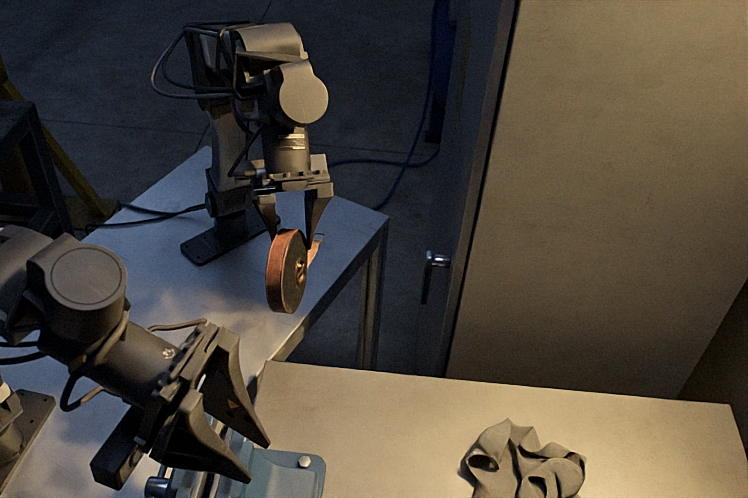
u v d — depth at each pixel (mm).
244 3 4056
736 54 795
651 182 929
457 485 953
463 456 988
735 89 826
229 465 572
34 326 533
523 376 1234
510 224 999
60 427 1024
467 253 1051
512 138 901
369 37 3818
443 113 2988
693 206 950
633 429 1038
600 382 1229
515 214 986
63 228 2291
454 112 1412
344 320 2281
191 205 1425
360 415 1029
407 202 2759
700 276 1038
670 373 1198
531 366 1213
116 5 3947
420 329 1940
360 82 3441
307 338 2214
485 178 949
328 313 2299
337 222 1414
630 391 1241
